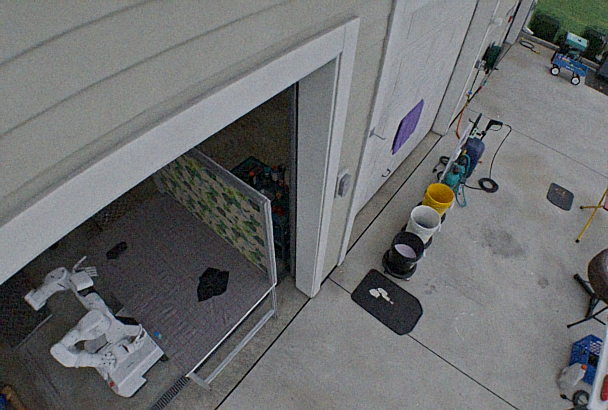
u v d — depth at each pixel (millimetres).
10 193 579
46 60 521
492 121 3881
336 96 1449
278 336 2930
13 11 430
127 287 2389
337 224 2617
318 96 1491
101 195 735
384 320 3054
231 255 2608
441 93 4261
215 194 2188
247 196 1771
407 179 4267
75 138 637
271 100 5271
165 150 828
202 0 715
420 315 3085
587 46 6274
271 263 2204
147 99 734
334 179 1958
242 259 2589
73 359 1689
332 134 1613
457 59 4204
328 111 1509
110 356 1787
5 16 422
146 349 2438
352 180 2335
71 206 681
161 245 2637
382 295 3207
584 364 2551
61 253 3338
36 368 2574
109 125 687
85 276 1849
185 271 2501
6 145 531
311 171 1881
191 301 2351
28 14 453
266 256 2156
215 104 887
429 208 3369
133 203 3725
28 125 551
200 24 742
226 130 4743
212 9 747
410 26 2271
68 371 2597
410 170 4365
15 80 492
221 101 900
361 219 3808
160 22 662
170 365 2715
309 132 1684
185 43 745
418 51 2676
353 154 2085
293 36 1044
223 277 2473
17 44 462
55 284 1917
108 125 685
